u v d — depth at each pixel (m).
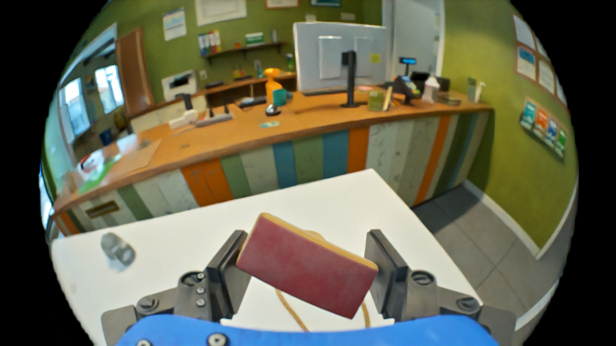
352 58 0.858
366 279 0.077
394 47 2.305
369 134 0.958
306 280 0.077
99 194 0.576
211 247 0.476
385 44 0.912
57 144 1.391
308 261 0.079
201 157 0.703
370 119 0.870
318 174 0.992
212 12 1.791
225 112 0.946
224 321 0.323
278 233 0.081
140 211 0.742
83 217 0.595
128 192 0.669
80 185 0.600
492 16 0.745
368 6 2.199
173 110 2.007
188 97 0.973
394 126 0.983
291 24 2.246
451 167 1.459
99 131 3.797
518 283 0.810
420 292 0.055
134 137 1.017
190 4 1.600
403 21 2.080
